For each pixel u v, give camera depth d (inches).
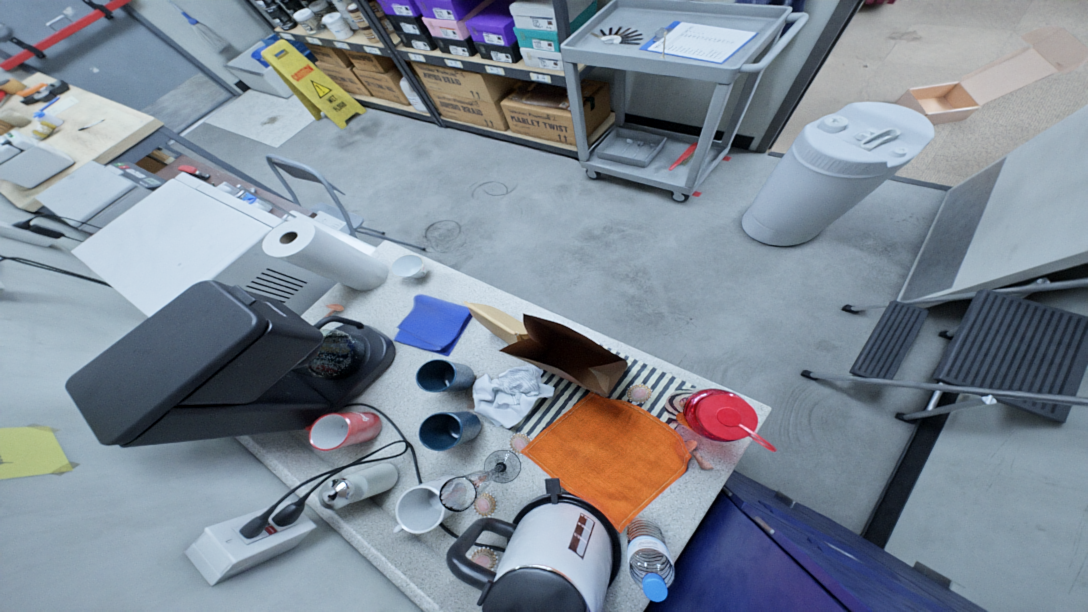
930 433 46.65
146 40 106.14
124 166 55.37
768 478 49.70
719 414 16.49
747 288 62.48
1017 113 68.42
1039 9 79.09
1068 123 45.76
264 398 22.80
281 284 32.13
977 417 42.53
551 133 79.97
